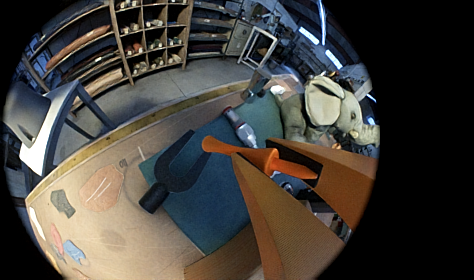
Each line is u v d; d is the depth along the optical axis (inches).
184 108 8.25
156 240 4.52
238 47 66.94
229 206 5.84
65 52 14.02
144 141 6.88
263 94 9.59
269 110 9.69
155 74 57.66
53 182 4.03
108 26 21.24
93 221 4.09
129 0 13.56
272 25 34.92
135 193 5.55
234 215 5.61
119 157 6.23
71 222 3.32
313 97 4.44
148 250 4.10
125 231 4.41
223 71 67.27
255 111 9.22
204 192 6.07
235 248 3.77
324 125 4.46
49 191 3.48
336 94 2.47
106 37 31.21
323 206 2.83
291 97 7.45
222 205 5.83
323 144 10.04
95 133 39.27
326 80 2.79
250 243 3.51
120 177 5.71
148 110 46.99
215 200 5.93
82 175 5.19
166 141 7.08
